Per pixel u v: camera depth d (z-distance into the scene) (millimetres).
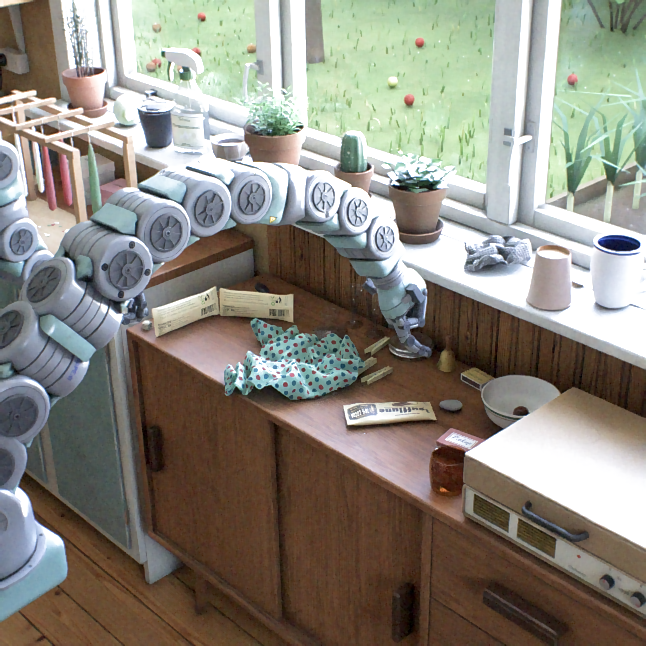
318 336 2305
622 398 1965
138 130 2758
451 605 1852
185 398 2287
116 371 2459
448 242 2135
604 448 1723
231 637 2588
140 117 2609
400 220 2125
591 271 1873
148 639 2586
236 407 2155
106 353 2447
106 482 2665
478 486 1719
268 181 1612
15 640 2590
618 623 1579
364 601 2092
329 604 2185
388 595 2028
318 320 2366
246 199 1589
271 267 2591
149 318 2466
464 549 1779
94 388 2544
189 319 2346
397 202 2103
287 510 2182
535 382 2028
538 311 1879
